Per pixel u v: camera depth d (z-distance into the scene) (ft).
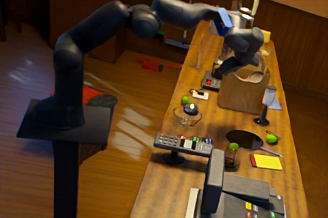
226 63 6.468
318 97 18.464
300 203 5.996
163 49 16.528
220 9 6.110
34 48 13.937
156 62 16.110
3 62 12.539
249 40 6.125
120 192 9.433
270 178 6.294
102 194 9.194
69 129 5.948
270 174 6.388
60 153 6.241
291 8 16.191
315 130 15.687
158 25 5.531
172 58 16.720
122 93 13.296
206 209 4.180
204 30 11.472
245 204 5.050
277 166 6.602
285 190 6.152
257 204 5.200
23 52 13.460
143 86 14.173
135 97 13.351
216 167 4.305
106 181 9.590
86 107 6.599
